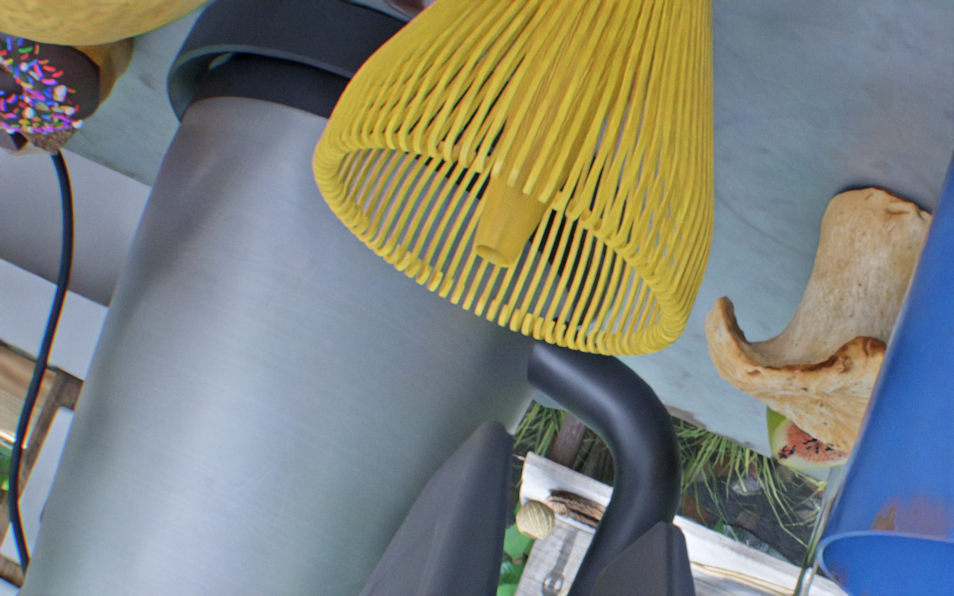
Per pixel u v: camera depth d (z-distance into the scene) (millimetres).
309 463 354
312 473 354
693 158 173
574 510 2452
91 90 403
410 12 321
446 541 110
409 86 159
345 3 360
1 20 207
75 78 391
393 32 359
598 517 2330
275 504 349
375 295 362
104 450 350
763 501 3463
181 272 358
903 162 336
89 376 373
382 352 363
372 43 358
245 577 345
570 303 212
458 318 378
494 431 121
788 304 452
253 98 368
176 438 345
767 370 325
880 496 223
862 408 346
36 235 1161
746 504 3506
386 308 363
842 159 347
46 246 1160
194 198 365
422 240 207
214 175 364
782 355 339
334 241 358
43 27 209
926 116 312
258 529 347
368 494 365
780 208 387
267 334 351
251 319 351
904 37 285
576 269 424
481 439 120
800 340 341
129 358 357
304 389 353
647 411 404
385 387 365
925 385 227
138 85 486
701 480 3455
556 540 2625
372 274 361
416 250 207
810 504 3396
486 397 395
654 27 173
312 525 355
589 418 410
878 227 347
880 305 345
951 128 312
